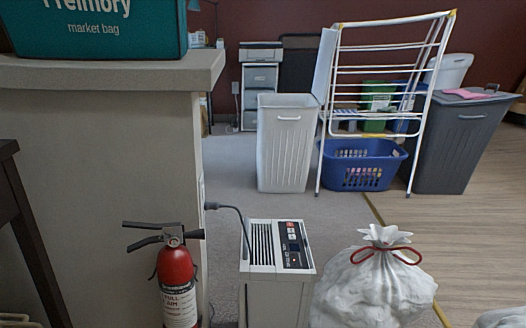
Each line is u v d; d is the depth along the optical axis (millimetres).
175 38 713
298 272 908
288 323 1008
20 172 783
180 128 709
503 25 3534
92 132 724
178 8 687
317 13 3475
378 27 3516
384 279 1114
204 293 982
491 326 932
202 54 843
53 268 930
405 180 2533
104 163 760
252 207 2272
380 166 2307
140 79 646
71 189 799
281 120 2136
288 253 980
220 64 824
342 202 2314
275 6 3462
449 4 3440
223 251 1846
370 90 3457
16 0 688
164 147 732
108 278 939
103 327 1045
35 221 788
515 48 3622
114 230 853
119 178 777
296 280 920
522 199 2305
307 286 929
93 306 1000
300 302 964
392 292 1114
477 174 2678
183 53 788
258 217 2158
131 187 787
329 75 2014
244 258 954
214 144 3389
